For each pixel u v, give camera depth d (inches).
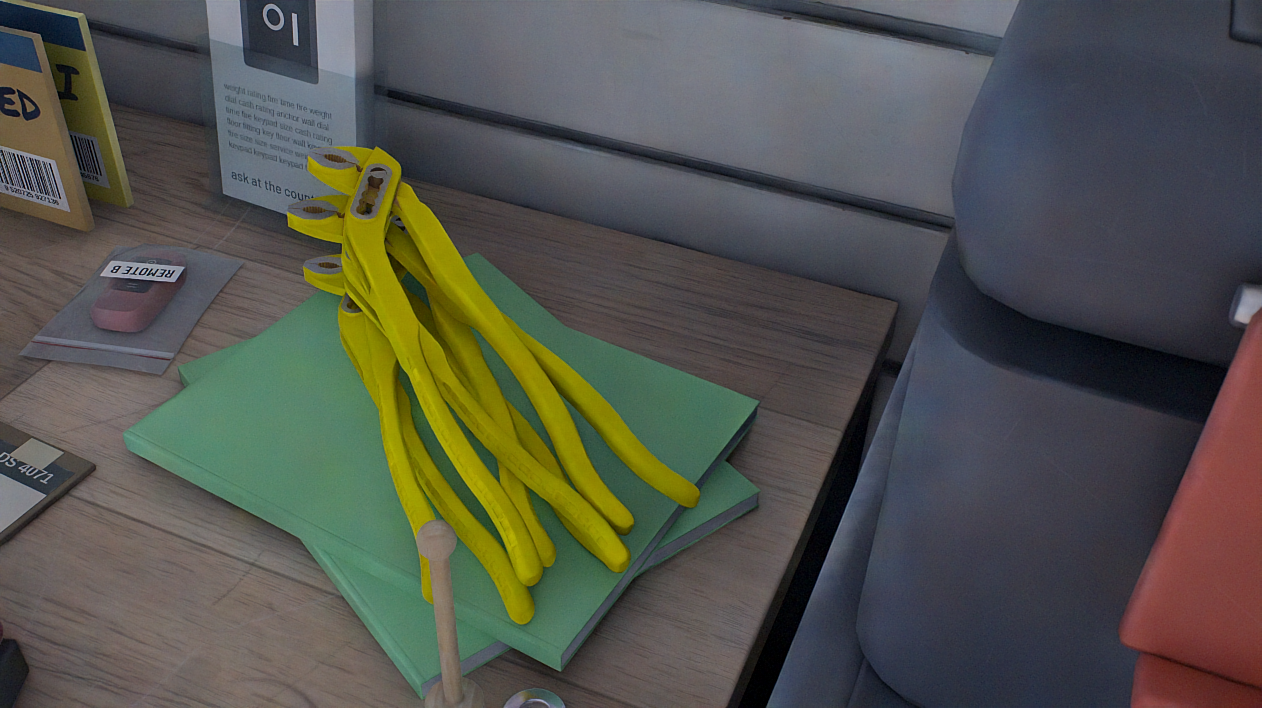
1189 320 7.80
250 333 24.34
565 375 20.54
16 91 24.53
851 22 23.70
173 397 21.65
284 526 19.67
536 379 19.98
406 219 22.16
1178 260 7.54
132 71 31.59
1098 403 8.36
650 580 19.63
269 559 19.72
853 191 25.36
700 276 26.40
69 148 25.10
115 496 20.70
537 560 17.58
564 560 18.94
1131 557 9.01
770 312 25.45
